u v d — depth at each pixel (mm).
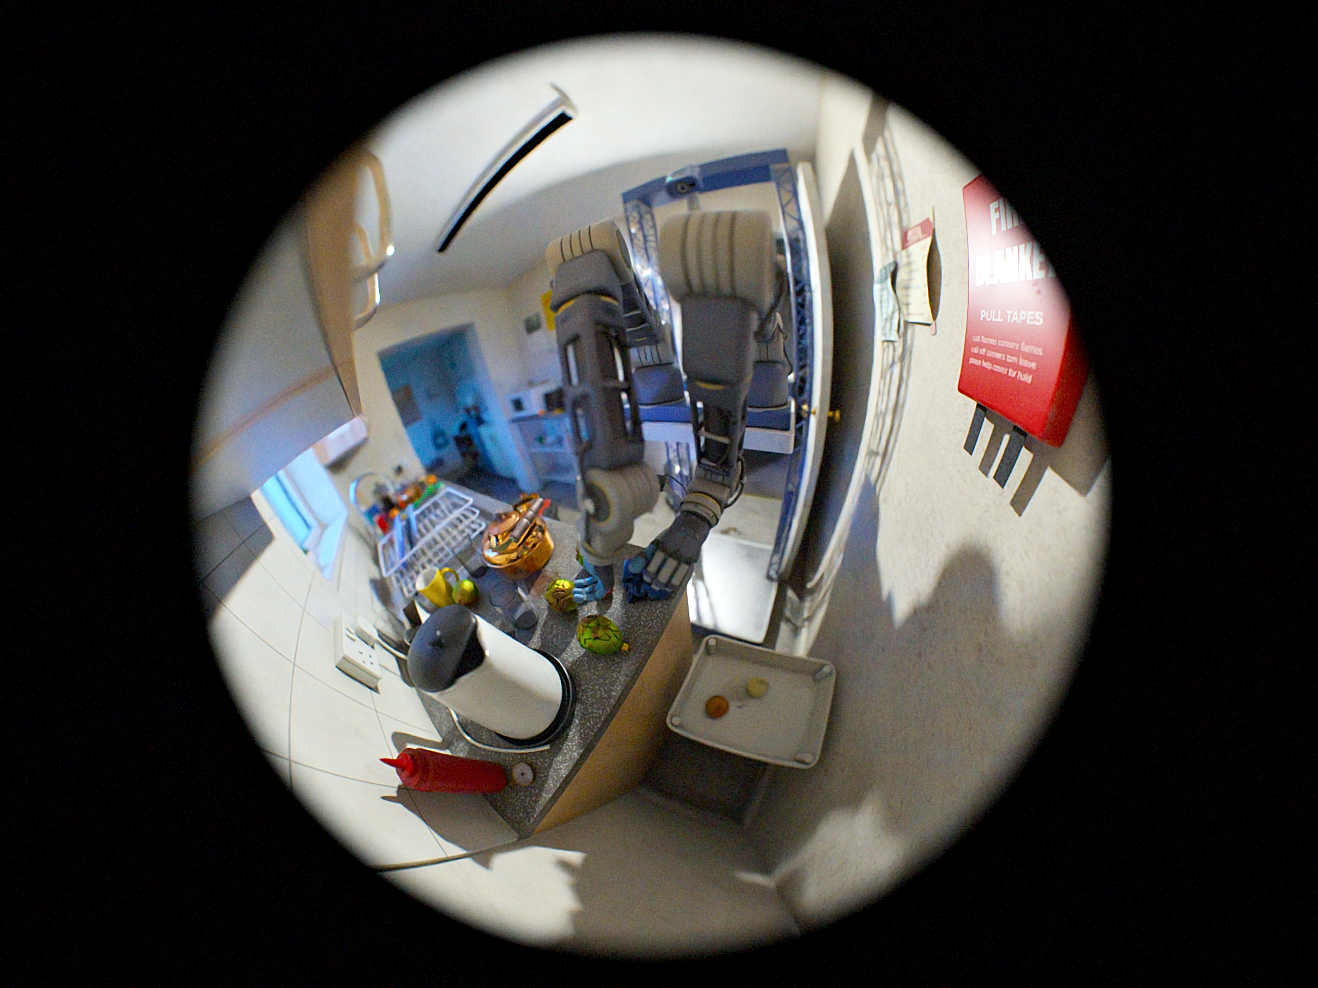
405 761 92
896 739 147
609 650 355
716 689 556
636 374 602
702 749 726
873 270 361
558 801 190
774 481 2228
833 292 844
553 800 180
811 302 493
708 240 125
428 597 436
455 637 196
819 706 411
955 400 189
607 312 214
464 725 254
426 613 411
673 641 512
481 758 210
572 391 236
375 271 61
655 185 421
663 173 641
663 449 2213
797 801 260
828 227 594
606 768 317
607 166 541
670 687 593
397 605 485
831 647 593
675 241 134
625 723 357
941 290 145
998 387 83
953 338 159
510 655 241
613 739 323
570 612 460
